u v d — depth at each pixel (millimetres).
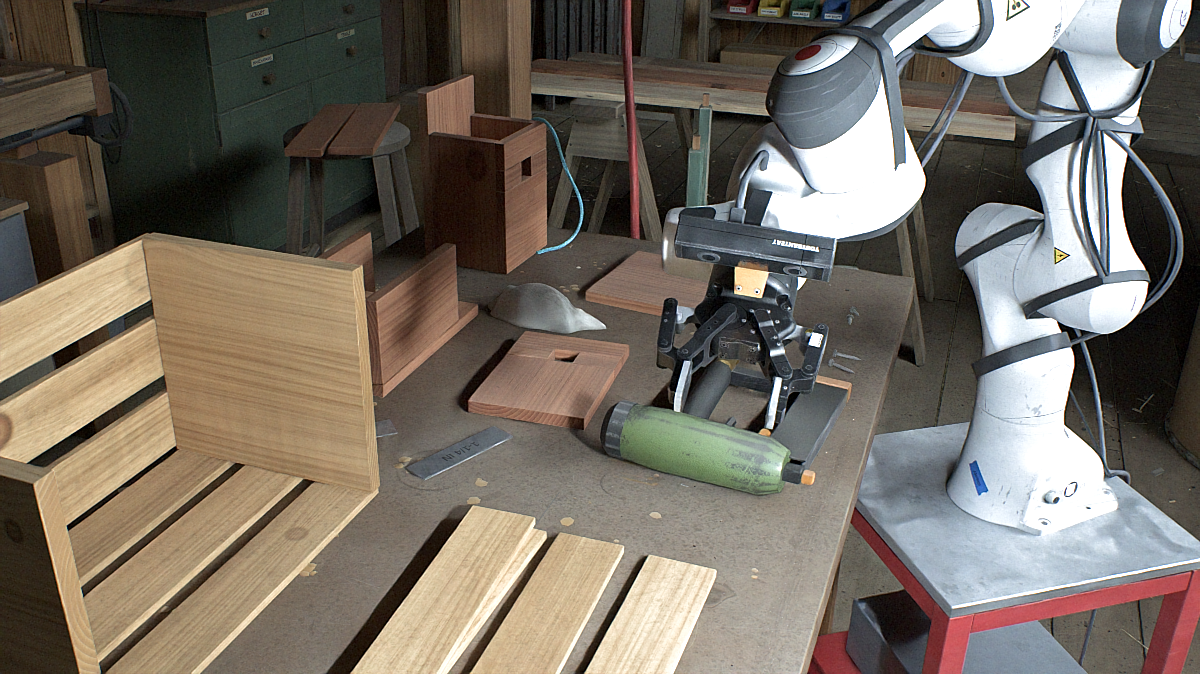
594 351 1407
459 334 1485
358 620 959
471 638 936
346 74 3850
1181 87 6518
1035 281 1305
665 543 1068
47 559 719
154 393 2921
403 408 1300
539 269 1697
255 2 3293
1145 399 2964
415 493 1139
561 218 3393
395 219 2897
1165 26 1099
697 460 1134
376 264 1707
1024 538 1409
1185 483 2587
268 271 1052
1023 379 1366
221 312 1093
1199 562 1372
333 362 1068
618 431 1164
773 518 1108
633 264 1678
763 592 1002
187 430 1176
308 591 994
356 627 951
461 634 920
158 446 1165
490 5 1780
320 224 3175
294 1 3507
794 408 1244
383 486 1150
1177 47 7709
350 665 908
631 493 1145
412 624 929
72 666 757
